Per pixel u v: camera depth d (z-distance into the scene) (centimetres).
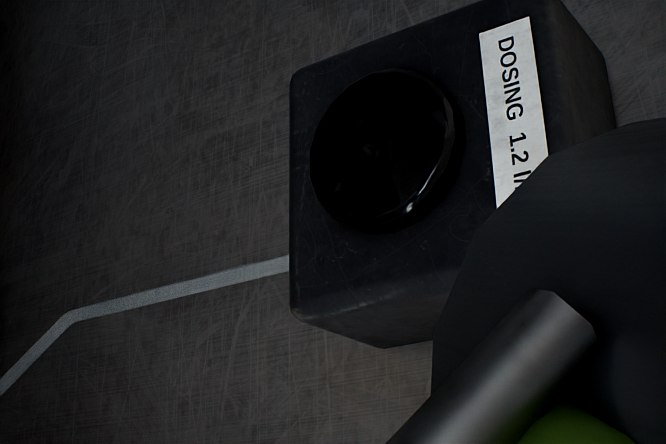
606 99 38.0
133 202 56.8
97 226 58.2
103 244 57.3
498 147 33.6
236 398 47.0
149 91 59.4
